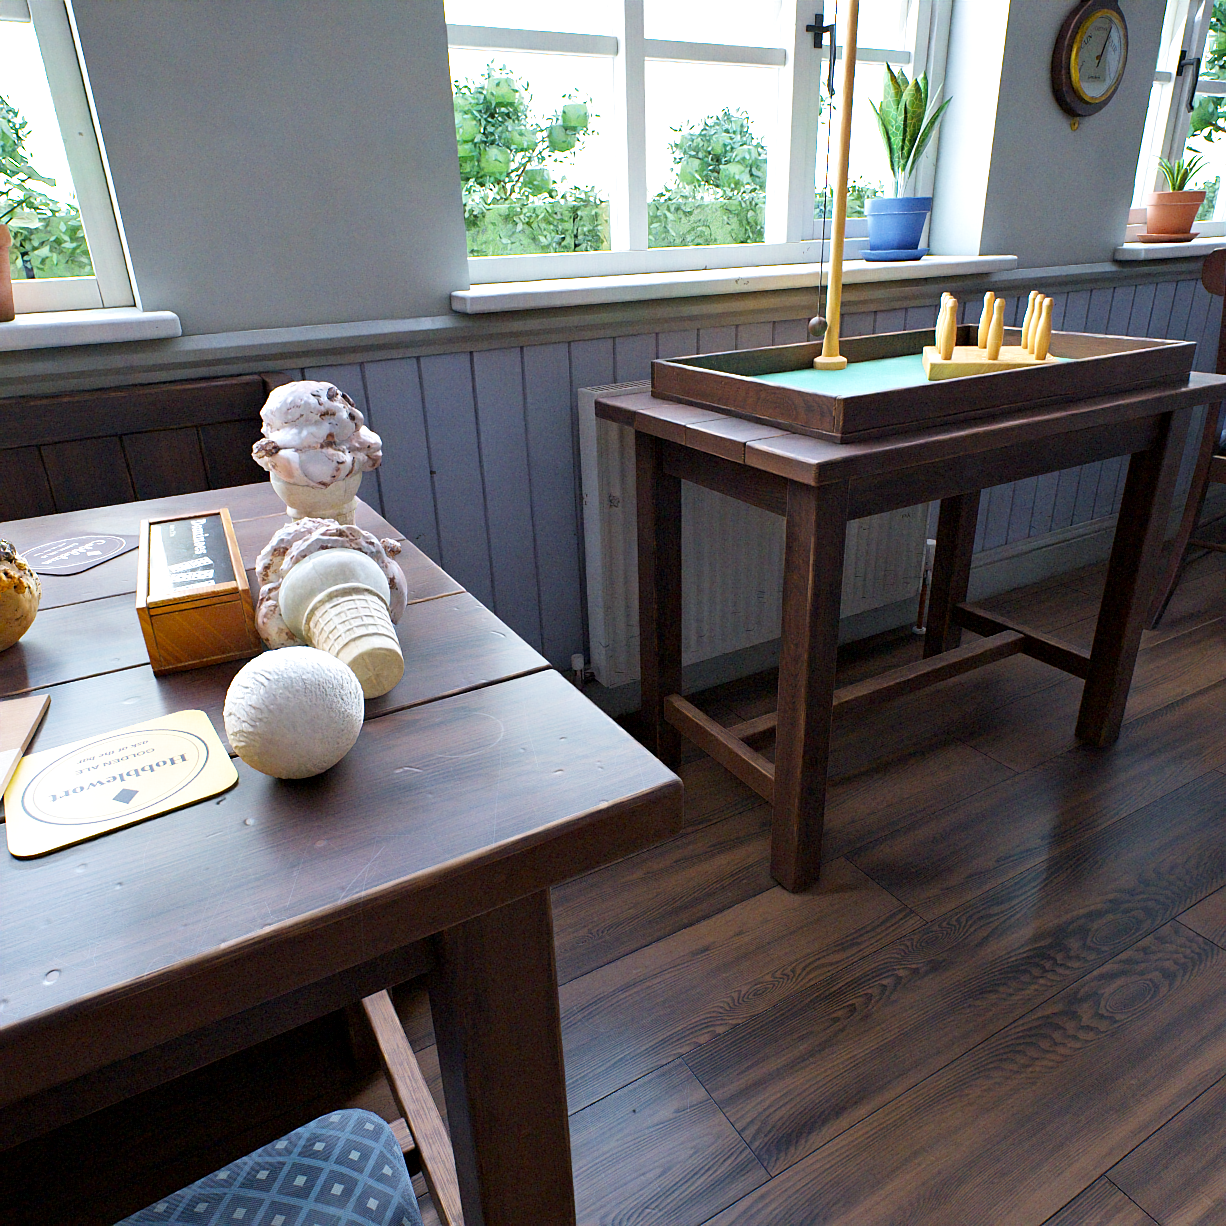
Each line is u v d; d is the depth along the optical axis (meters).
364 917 0.343
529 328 1.529
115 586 0.663
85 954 0.319
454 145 1.391
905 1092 1.079
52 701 0.498
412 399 1.492
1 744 0.447
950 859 1.466
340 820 0.387
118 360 1.242
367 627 0.478
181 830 0.384
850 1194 0.967
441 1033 0.500
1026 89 1.938
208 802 0.403
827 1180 0.982
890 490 1.233
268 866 0.360
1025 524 2.462
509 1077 0.486
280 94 1.254
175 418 1.267
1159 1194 0.956
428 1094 0.909
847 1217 0.945
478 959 0.446
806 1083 1.094
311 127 1.286
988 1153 1.004
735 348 1.789
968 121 1.978
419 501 1.558
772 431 1.215
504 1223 0.526
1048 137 2.018
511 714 0.467
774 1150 1.016
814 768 1.323
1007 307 2.138
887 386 1.430
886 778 1.684
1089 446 1.430
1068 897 1.375
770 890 1.412
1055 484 2.470
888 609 2.262
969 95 1.961
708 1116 1.058
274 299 1.337
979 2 1.893
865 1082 1.092
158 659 0.519
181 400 1.263
